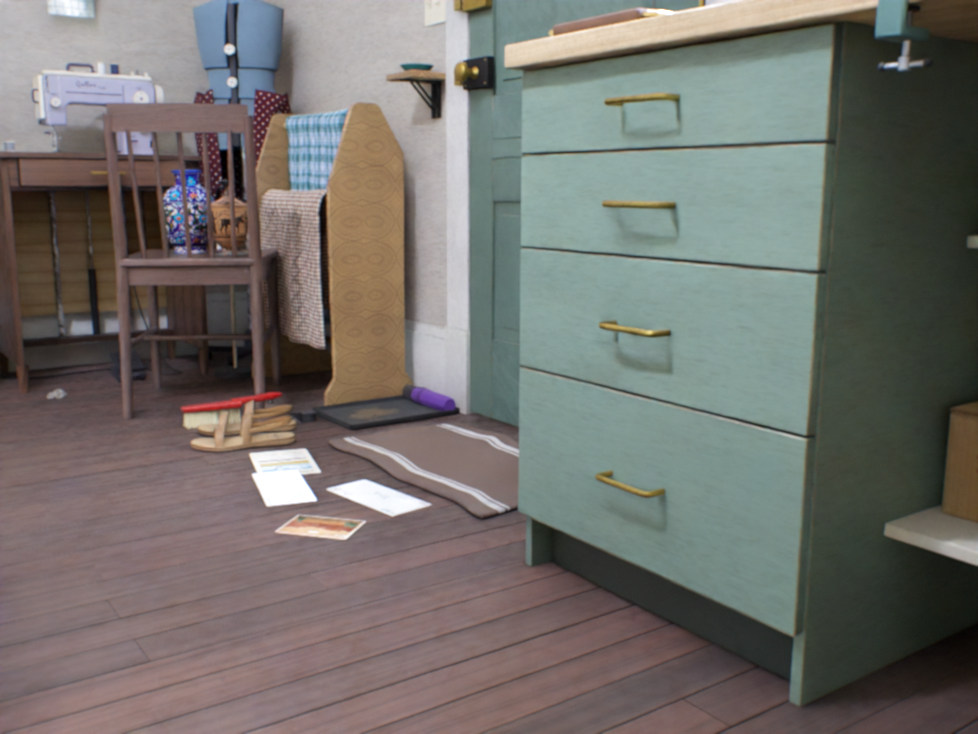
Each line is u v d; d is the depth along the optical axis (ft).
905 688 4.255
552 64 4.893
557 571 5.533
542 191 5.058
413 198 9.897
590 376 4.894
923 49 3.893
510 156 8.383
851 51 3.633
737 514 4.187
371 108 9.305
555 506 5.243
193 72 12.126
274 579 5.404
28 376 10.205
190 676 4.330
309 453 7.963
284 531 6.153
